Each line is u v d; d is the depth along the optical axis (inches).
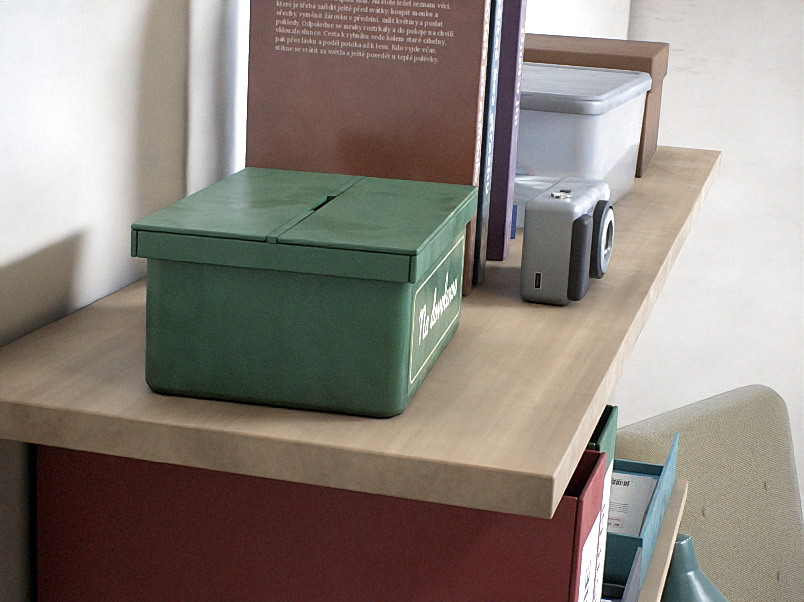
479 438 25.99
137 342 30.59
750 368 127.39
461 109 34.86
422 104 35.07
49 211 31.47
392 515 29.23
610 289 37.37
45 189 31.20
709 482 112.99
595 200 36.65
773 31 121.22
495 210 39.59
